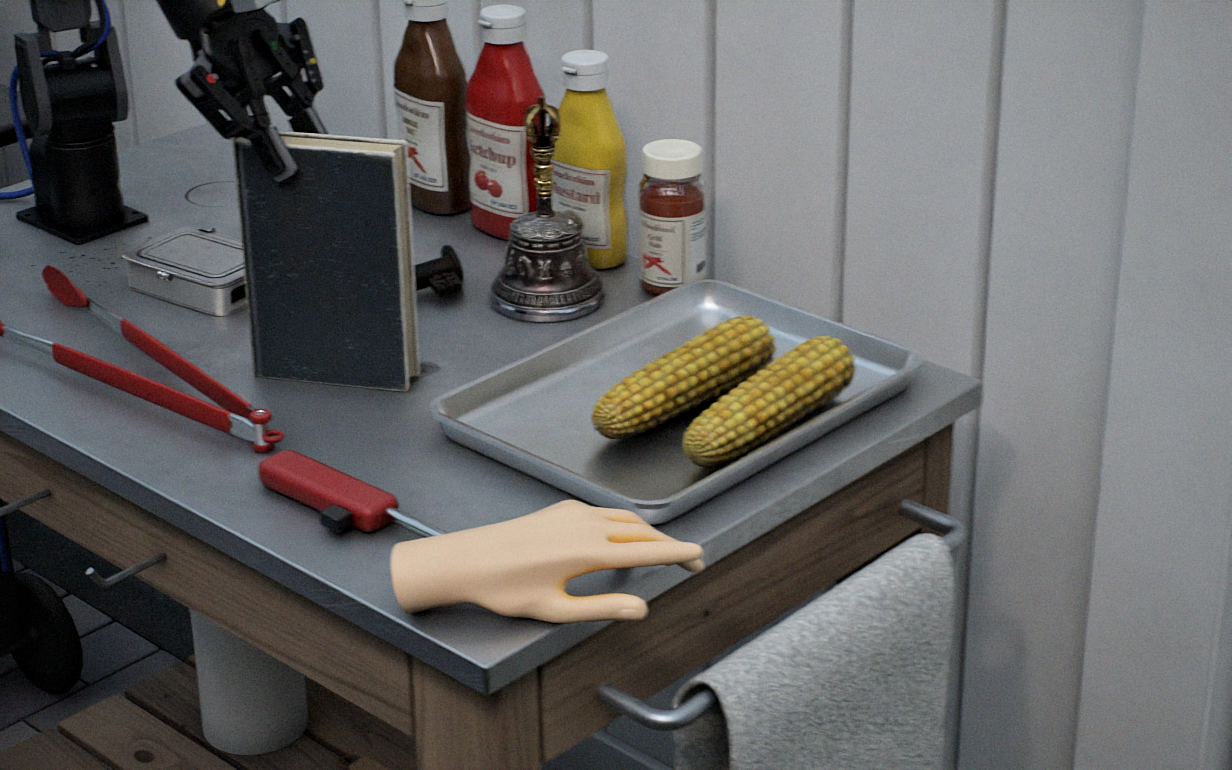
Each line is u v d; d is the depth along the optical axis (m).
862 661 1.609
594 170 1.942
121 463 1.672
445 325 1.886
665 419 1.698
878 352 1.799
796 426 1.716
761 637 1.562
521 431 1.711
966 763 2.150
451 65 2.048
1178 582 1.839
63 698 2.937
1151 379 1.791
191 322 1.895
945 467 1.803
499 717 1.472
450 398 1.714
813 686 1.568
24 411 1.750
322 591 1.526
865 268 2.029
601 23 2.156
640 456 1.674
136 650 3.031
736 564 1.622
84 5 2.002
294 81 1.722
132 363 1.825
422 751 1.546
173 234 1.987
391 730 2.394
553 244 1.880
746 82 2.053
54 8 1.988
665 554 1.464
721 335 1.748
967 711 2.126
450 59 2.048
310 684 2.473
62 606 2.856
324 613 1.573
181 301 1.923
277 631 1.624
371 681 1.561
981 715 2.115
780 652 1.547
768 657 1.540
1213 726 1.877
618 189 1.961
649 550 1.463
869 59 1.947
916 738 1.706
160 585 1.719
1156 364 1.783
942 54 1.892
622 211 1.975
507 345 1.851
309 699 2.447
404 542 1.479
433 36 2.042
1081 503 1.949
